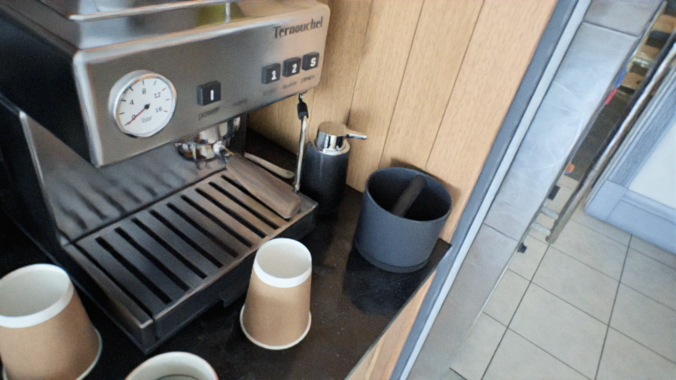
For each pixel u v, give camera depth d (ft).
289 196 1.505
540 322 5.950
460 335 2.835
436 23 1.961
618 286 6.784
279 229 1.981
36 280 1.415
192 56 1.247
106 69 1.061
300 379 1.644
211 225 1.930
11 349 1.347
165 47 1.165
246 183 1.557
